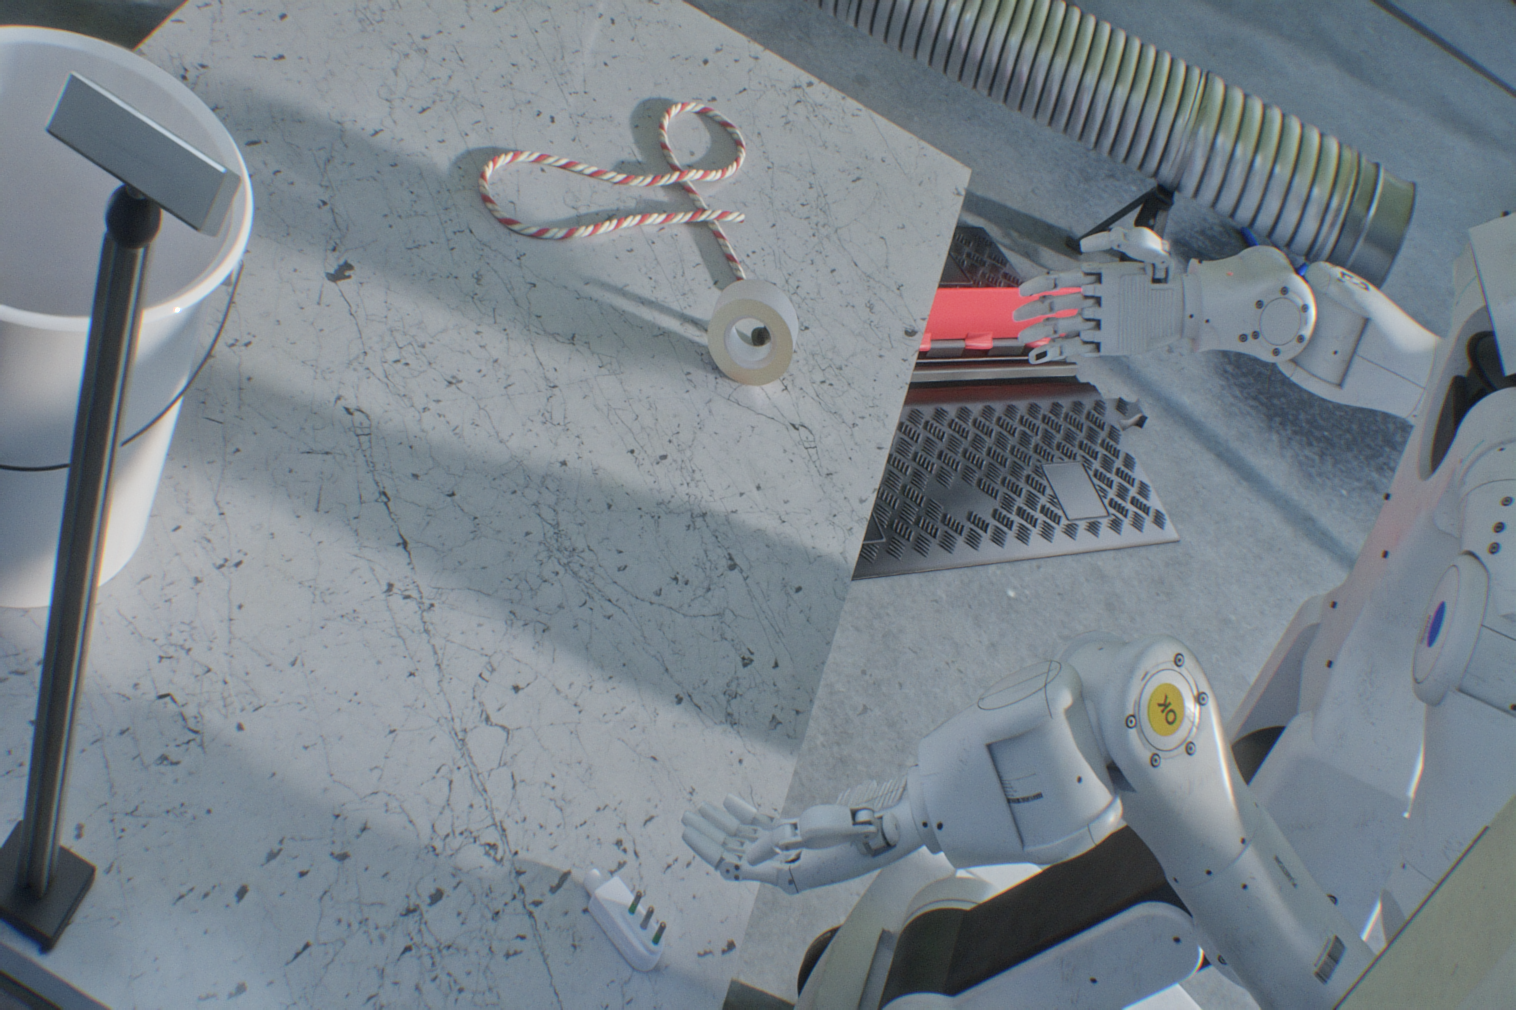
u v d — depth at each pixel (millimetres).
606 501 1607
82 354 1150
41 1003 1172
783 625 1594
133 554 1368
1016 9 3607
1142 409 3512
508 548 1526
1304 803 1536
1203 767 1201
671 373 1753
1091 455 3361
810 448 1762
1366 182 3556
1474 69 5068
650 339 1773
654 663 1507
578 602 1518
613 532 1586
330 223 1700
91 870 1174
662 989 1308
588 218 1859
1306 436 3748
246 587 1392
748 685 1533
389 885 1274
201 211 833
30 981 1143
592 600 1525
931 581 2995
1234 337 1763
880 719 2749
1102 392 3548
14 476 1204
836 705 2733
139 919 1180
